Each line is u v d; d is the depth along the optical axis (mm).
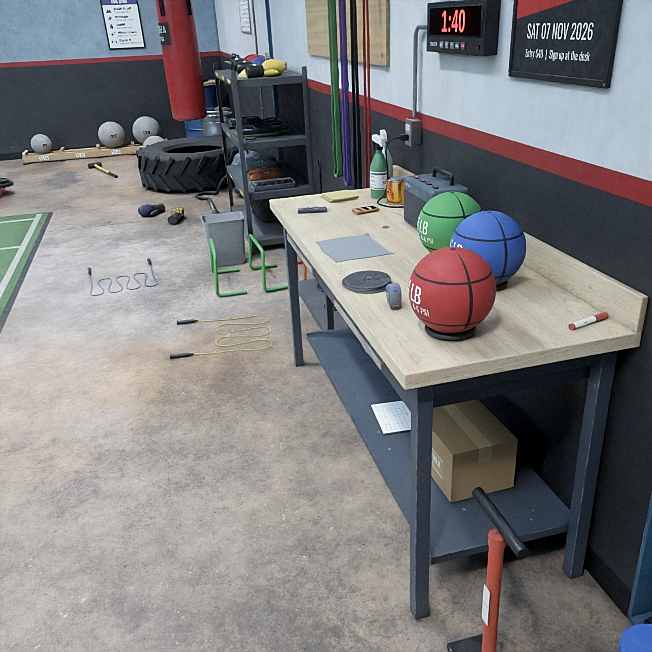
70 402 3242
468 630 1945
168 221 6014
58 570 2245
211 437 2904
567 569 2103
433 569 2159
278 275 4698
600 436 1866
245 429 2947
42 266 5130
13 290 4664
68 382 3426
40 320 4178
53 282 4794
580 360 1735
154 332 3929
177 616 2044
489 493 2201
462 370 1589
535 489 2209
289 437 2873
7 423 3099
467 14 2214
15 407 3227
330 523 2375
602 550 2029
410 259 2270
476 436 2162
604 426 1854
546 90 1934
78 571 2235
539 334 1705
